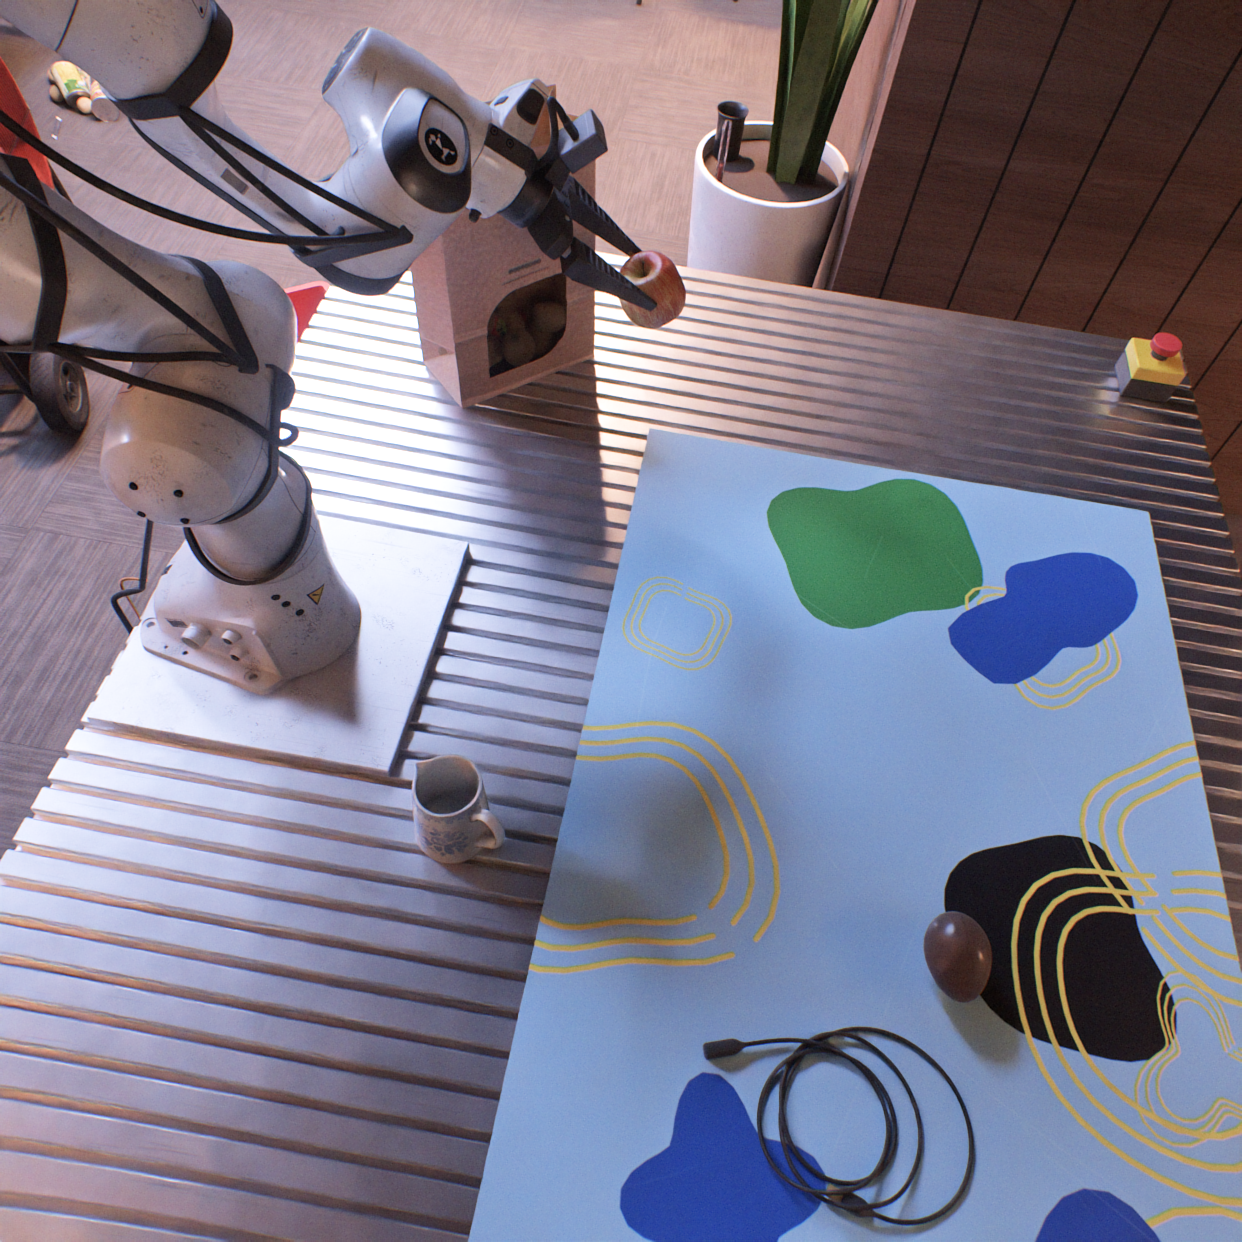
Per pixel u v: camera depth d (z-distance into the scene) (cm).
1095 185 188.4
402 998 87.5
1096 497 131.5
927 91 179.1
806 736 105.3
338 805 97.6
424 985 87.1
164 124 75.1
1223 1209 82.3
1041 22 167.6
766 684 108.8
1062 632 116.6
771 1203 79.5
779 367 140.9
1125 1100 86.5
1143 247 197.0
